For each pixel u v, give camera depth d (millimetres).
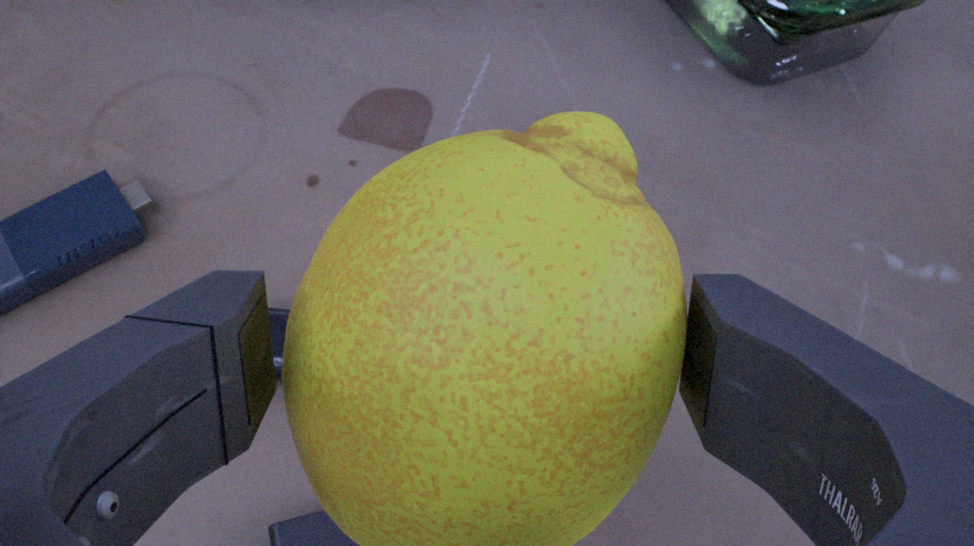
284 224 354
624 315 127
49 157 362
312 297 141
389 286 126
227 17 419
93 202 333
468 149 137
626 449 134
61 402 102
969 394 339
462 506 129
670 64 430
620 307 127
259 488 292
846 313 356
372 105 396
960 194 400
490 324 121
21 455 91
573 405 125
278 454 299
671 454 313
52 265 317
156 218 349
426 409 124
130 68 395
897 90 437
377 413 128
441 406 124
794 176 396
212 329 124
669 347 135
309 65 406
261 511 288
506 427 123
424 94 403
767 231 376
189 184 361
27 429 96
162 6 420
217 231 349
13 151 362
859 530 105
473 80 411
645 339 130
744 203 384
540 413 124
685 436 318
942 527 83
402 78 407
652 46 437
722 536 298
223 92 391
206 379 125
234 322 128
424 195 130
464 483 127
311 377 136
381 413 128
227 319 126
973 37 471
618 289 127
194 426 125
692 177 390
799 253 371
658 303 132
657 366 133
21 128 369
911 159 410
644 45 436
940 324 357
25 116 373
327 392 132
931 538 81
